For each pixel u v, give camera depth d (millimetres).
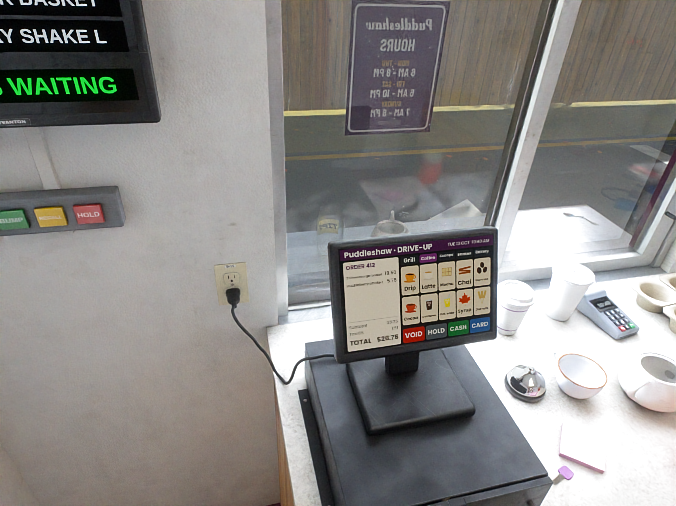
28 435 1121
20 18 590
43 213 766
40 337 970
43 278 895
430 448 740
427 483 691
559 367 953
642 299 1212
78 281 917
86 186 815
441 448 741
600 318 1144
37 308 929
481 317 762
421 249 714
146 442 1240
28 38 603
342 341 711
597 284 1219
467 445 747
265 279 1027
